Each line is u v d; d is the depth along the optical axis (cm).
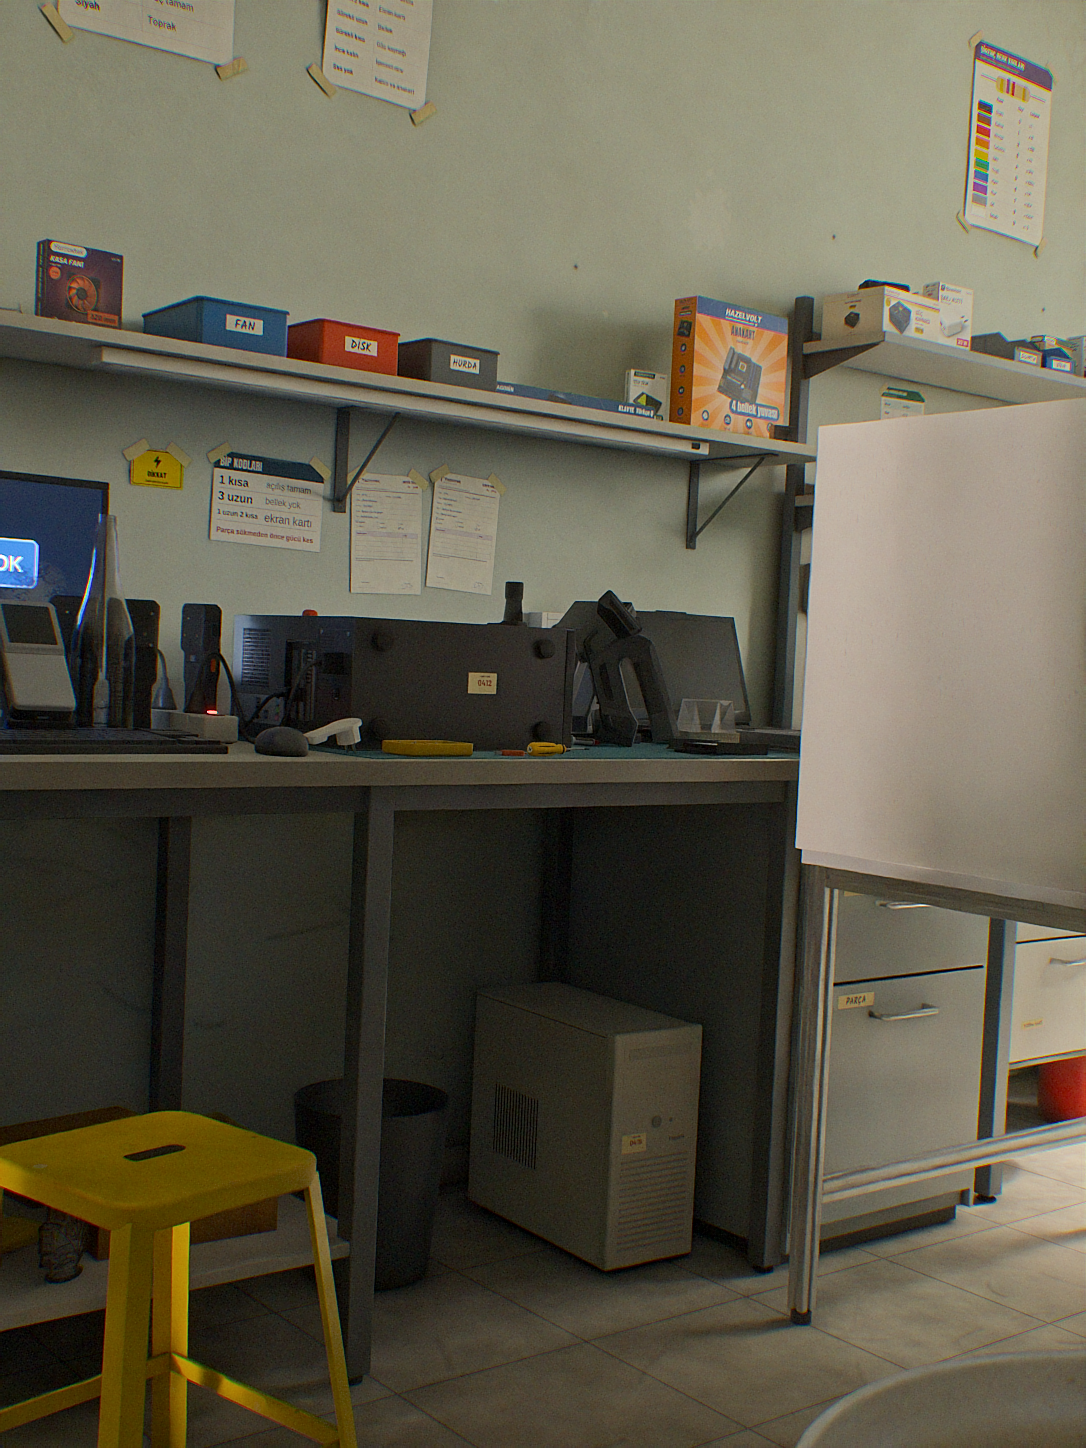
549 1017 286.2
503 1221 298.0
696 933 295.9
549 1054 286.1
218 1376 193.1
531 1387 230.7
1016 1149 287.8
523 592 291.5
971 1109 306.9
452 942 316.2
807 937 256.0
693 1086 281.2
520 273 316.0
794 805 274.6
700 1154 294.7
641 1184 276.0
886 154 376.3
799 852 276.0
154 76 268.9
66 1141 178.7
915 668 237.8
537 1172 288.6
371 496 298.7
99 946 272.6
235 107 277.9
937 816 235.3
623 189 330.1
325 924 298.7
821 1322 258.5
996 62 397.3
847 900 282.3
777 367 337.7
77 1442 208.9
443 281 305.4
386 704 237.9
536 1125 288.9
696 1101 281.8
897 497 240.3
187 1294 196.5
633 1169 274.8
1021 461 223.7
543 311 319.9
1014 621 224.2
